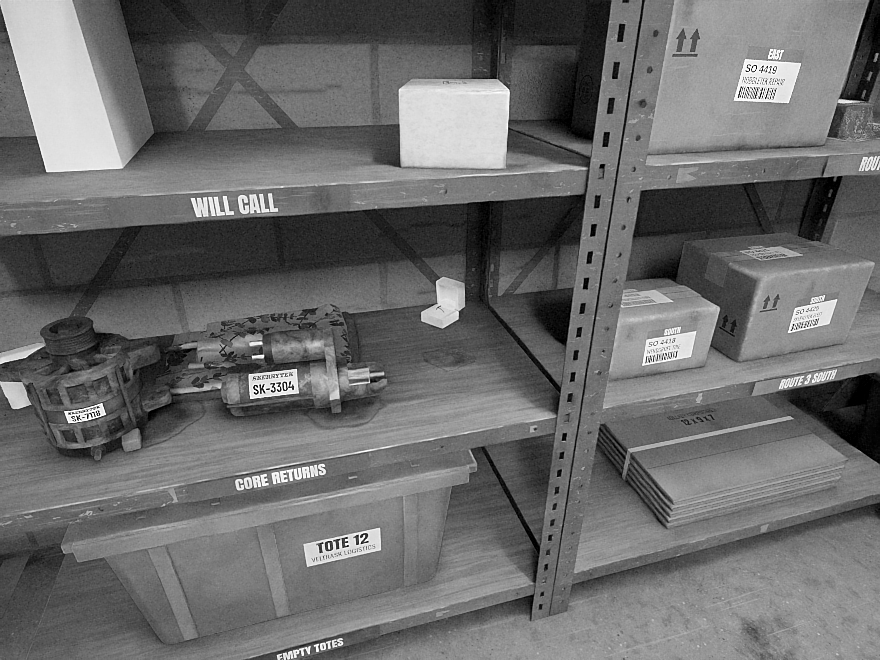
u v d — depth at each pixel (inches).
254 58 36.44
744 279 37.85
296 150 30.78
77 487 28.27
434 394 35.86
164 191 22.41
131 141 29.09
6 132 34.50
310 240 42.97
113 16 30.26
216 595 35.18
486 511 47.19
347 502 33.17
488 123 25.62
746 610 43.85
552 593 42.19
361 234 43.90
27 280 38.66
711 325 37.38
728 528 45.70
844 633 42.19
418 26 38.33
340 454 30.63
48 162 25.27
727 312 39.68
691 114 29.63
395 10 37.49
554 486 36.53
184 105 36.53
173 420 33.23
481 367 38.85
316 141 33.51
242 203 23.00
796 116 31.56
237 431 32.37
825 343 41.45
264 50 36.39
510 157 29.31
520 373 38.18
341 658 40.27
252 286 43.37
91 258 39.17
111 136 25.57
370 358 39.85
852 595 45.09
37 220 21.32
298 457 30.39
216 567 33.80
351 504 33.33
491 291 49.33
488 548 43.76
